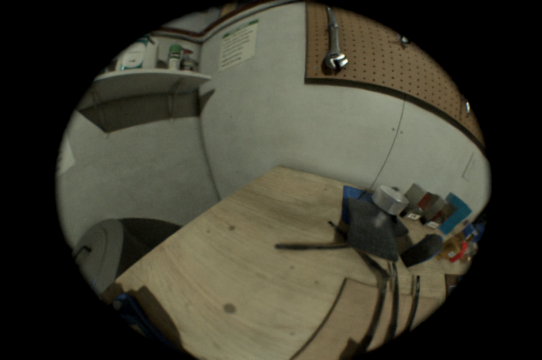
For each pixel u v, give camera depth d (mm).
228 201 223
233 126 418
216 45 153
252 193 253
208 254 116
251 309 59
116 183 213
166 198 483
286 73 204
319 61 133
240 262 113
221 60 216
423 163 150
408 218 154
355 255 115
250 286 85
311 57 131
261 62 197
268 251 131
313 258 120
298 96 244
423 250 55
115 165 194
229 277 92
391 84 90
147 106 215
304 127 299
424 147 130
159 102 251
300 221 183
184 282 71
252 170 515
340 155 294
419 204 126
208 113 436
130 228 283
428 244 52
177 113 361
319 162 342
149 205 390
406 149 170
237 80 273
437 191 137
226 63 225
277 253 129
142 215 354
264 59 186
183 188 577
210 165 688
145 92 156
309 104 247
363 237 117
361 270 92
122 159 218
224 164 599
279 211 205
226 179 676
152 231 410
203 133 542
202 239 136
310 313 53
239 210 201
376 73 91
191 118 444
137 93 130
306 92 226
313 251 130
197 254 112
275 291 81
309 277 96
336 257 118
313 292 77
